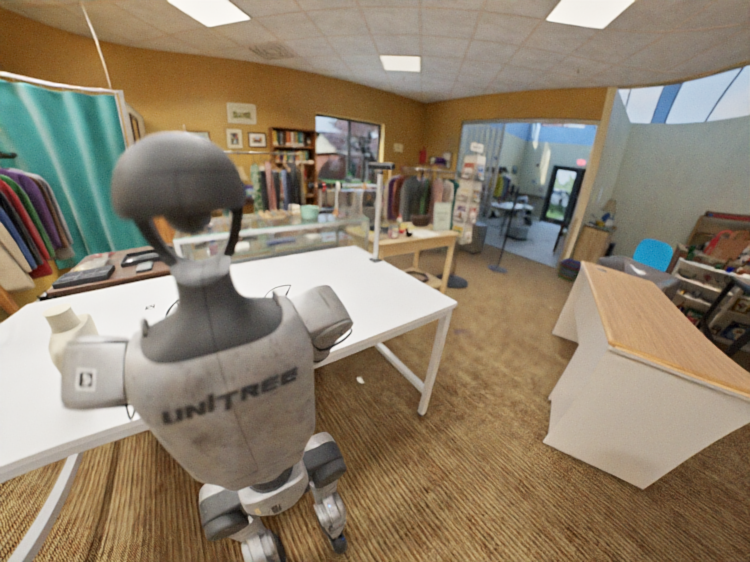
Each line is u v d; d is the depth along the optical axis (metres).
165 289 0.987
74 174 2.008
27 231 1.355
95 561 0.672
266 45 2.769
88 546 0.700
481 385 1.624
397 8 1.957
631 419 0.909
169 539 0.756
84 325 0.445
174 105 2.984
